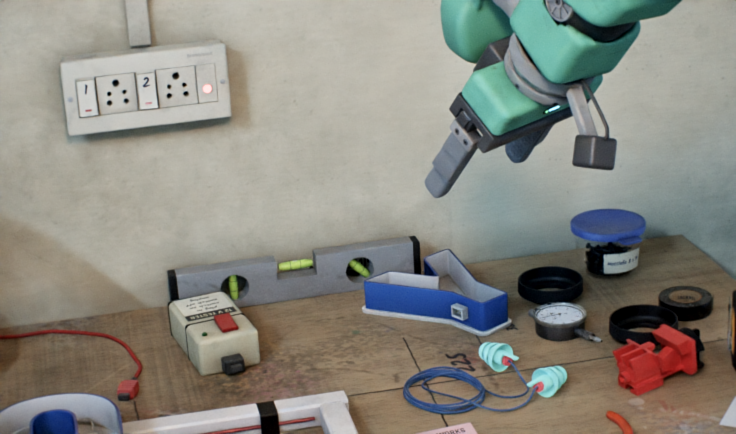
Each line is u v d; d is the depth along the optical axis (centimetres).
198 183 181.5
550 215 192.6
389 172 186.1
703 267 184.6
